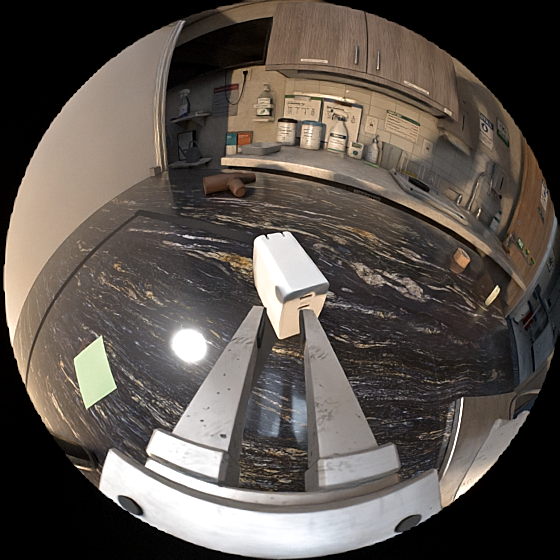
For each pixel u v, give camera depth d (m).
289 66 0.420
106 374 0.116
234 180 0.381
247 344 0.086
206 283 0.219
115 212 0.362
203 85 0.731
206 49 0.368
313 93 0.695
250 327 0.100
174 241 0.272
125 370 0.129
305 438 0.115
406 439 0.102
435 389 0.135
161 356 0.150
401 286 0.242
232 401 0.053
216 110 0.906
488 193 0.448
